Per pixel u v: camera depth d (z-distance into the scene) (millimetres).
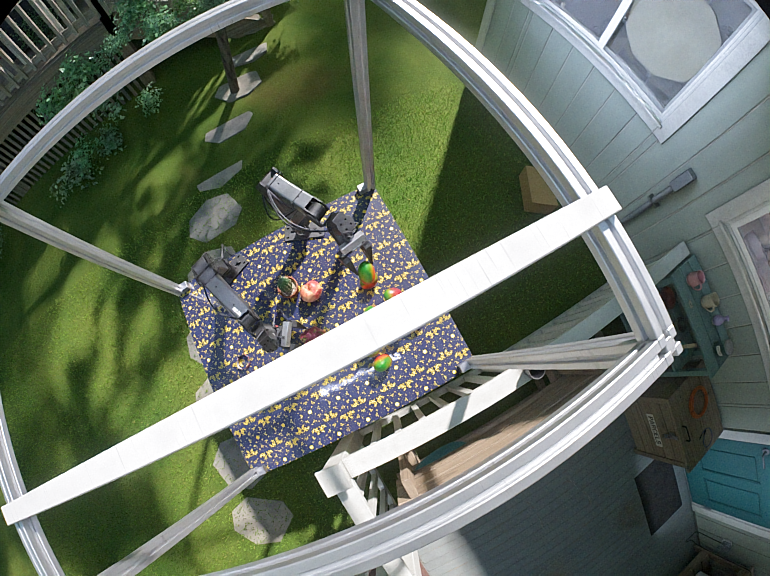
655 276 1349
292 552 285
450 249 2246
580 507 1892
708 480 1611
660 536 1783
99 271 2229
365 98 892
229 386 277
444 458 1445
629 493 1893
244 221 2310
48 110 1409
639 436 1864
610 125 1541
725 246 1122
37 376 2034
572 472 1952
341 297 1373
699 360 1517
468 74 401
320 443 1255
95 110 1776
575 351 500
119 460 258
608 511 1872
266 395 276
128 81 434
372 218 1443
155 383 2065
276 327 1139
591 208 314
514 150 2446
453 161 2411
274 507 1908
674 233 1462
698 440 1388
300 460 1984
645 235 1705
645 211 1619
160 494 1891
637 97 1221
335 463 1184
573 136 1893
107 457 258
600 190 320
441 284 296
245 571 273
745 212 936
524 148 382
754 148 742
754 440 1122
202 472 1945
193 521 694
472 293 295
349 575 255
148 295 2198
